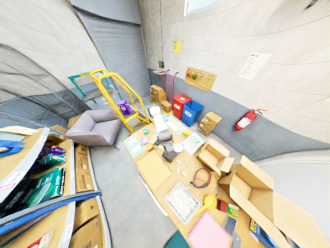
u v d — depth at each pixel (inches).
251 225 15.28
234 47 31.88
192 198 18.27
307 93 24.07
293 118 28.79
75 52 49.09
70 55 48.45
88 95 65.54
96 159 55.98
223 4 27.04
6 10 36.16
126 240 30.06
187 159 27.77
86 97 63.04
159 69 85.02
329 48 20.09
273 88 29.28
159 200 19.80
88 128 49.88
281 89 27.56
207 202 19.37
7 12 36.32
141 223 34.64
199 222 15.92
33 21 38.51
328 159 26.42
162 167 25.36
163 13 44.86
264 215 13.69
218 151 25.11
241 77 37.03
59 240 20.83
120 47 64.88
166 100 97.89
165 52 64.98
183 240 24.20
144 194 44.12
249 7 23.89
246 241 14.26
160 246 29.36
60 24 41.43
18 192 24.67
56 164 32.77
